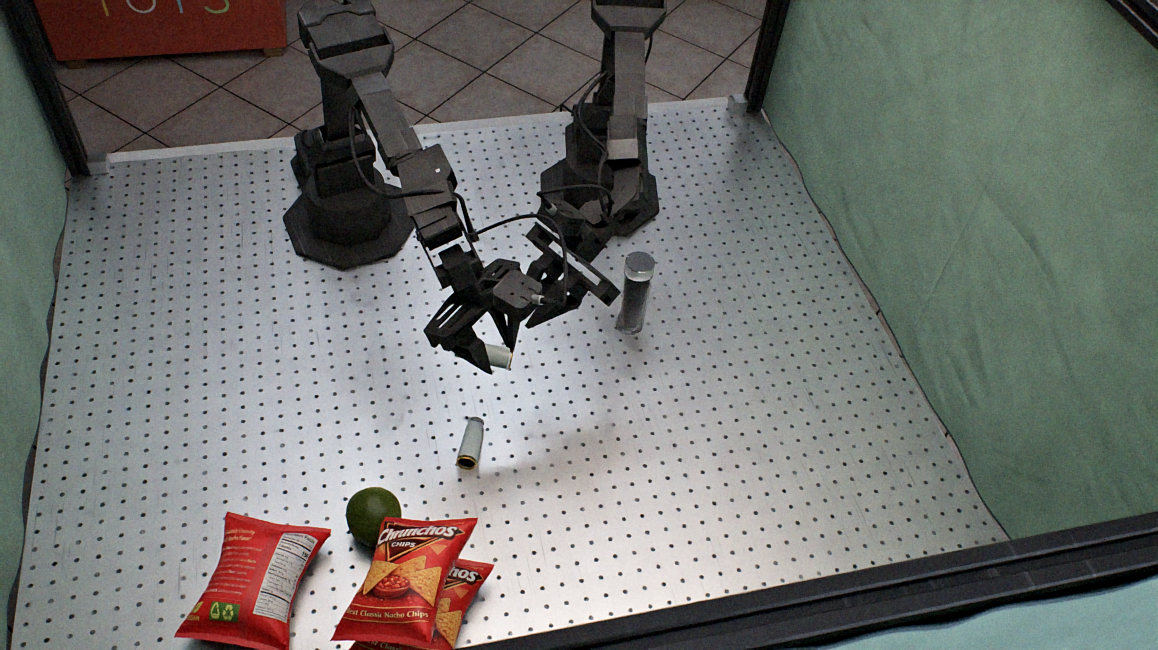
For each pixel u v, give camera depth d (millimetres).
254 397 1399
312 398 1404
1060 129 1124
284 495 1300
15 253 1365
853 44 1543
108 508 1272
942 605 518
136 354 1434
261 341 1464
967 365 1365
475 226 1651
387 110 1213
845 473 1379
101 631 1168
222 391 1402
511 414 1408
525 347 1489
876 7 1469
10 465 1247
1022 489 1279
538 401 1426
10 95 1414
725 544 1295
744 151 1824
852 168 1600
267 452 1341
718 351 1508
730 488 1351
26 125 1467
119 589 1209
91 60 3236
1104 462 1126
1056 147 1134
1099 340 1106
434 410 1404
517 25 3524
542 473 1347
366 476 1327
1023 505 1284
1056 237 1158
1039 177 1169
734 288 1596
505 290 1142
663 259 1629
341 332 1485
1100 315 1099
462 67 3340
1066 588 540
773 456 1390
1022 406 1252
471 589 1184
